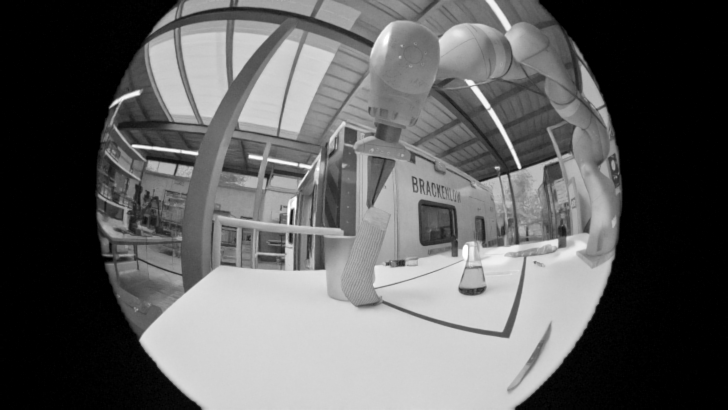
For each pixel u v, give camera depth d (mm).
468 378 69
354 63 1993
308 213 2787
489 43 148
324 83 2406
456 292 351
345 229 1164
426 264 841
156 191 3140
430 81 221
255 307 249
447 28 1197
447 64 248
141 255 1055
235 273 443
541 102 1640
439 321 222
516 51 163
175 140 2957
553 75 115
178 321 88
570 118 144
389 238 1341
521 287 238
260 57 751
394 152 308
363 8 1114
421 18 1087
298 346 158
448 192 1999
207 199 523
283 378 88
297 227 829
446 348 139
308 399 65
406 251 1409
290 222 2965
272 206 5252
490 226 2810
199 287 236
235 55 1467
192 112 2245
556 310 77
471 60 196
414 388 80
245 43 1333
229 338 124
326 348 164
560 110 169
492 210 3082
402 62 196
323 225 1203
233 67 1671
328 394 77
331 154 1512
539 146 3035
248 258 3869
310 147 4053
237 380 57
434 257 1086
